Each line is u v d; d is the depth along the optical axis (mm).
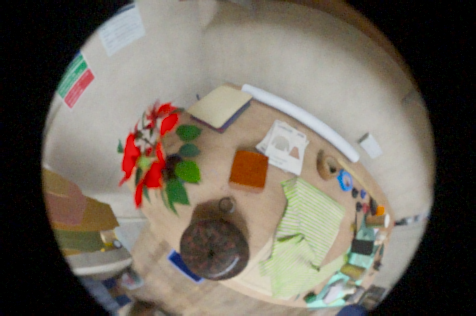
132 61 203
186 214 359
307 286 224
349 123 374
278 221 352
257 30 258
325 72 279
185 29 255
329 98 369
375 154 304
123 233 958
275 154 426
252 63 459
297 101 515
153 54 267
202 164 430
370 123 266
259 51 371
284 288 236
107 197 416
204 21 253
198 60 518
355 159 389
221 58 509
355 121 337
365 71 126
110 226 268
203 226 267
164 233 326
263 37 285
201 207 371
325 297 150
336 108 379
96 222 188
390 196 295
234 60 490
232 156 442
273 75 465
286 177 410
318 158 441
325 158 388
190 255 230
